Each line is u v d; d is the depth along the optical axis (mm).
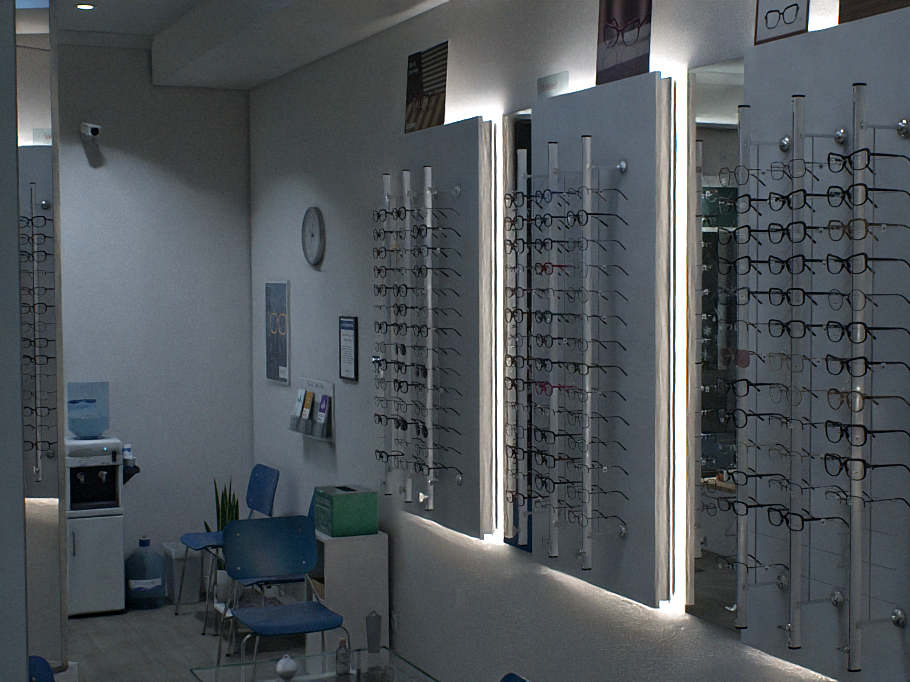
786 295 3353
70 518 8024
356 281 6789
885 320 3286
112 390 8147
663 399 4238
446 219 5573
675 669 4305
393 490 6413
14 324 560
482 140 5293
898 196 3236
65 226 8001
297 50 6950
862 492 3296
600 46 4474
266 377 8165
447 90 5755
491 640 5500
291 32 6441
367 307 6661
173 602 8127
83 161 8026
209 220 8334
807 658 3579
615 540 4437
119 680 6576
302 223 7424
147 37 8093
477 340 5337
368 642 4230
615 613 4626
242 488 8485
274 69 7577
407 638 6301
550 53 4941
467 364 5425
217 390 8398
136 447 8217
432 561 6018
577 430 4644
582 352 4310
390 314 5825
